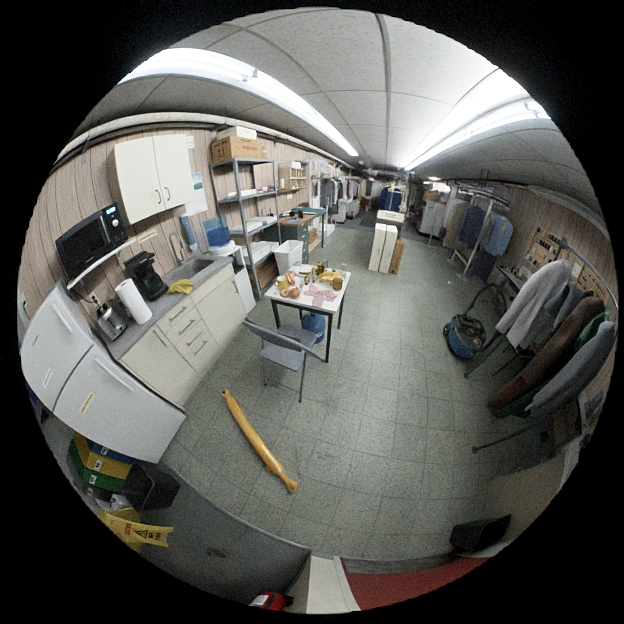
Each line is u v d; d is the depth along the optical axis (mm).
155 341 907
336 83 704
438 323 2086
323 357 1731
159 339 938
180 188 960
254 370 1596
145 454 664
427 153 2329
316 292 1290
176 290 1025
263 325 2061
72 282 354
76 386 294
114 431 476
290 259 2274
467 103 436
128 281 668
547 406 343
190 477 781
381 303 2399
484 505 446
